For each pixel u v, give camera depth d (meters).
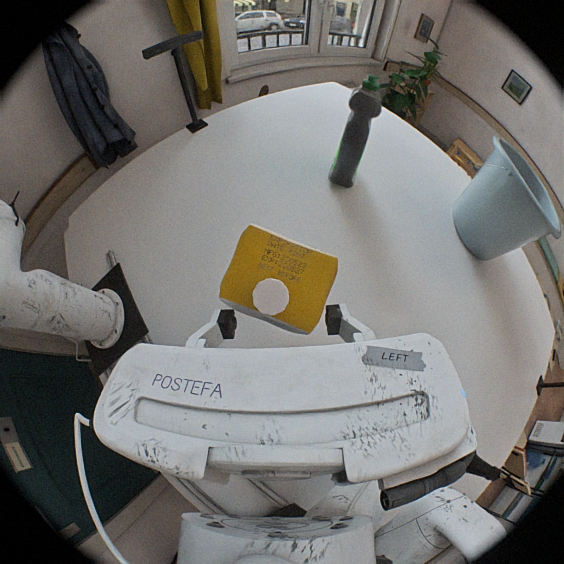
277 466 0.050
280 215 0.431
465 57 0.651
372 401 0.077
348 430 0.070
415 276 0.398
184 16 0.239
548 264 0.997
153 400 0.082
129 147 0.601
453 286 0.393
